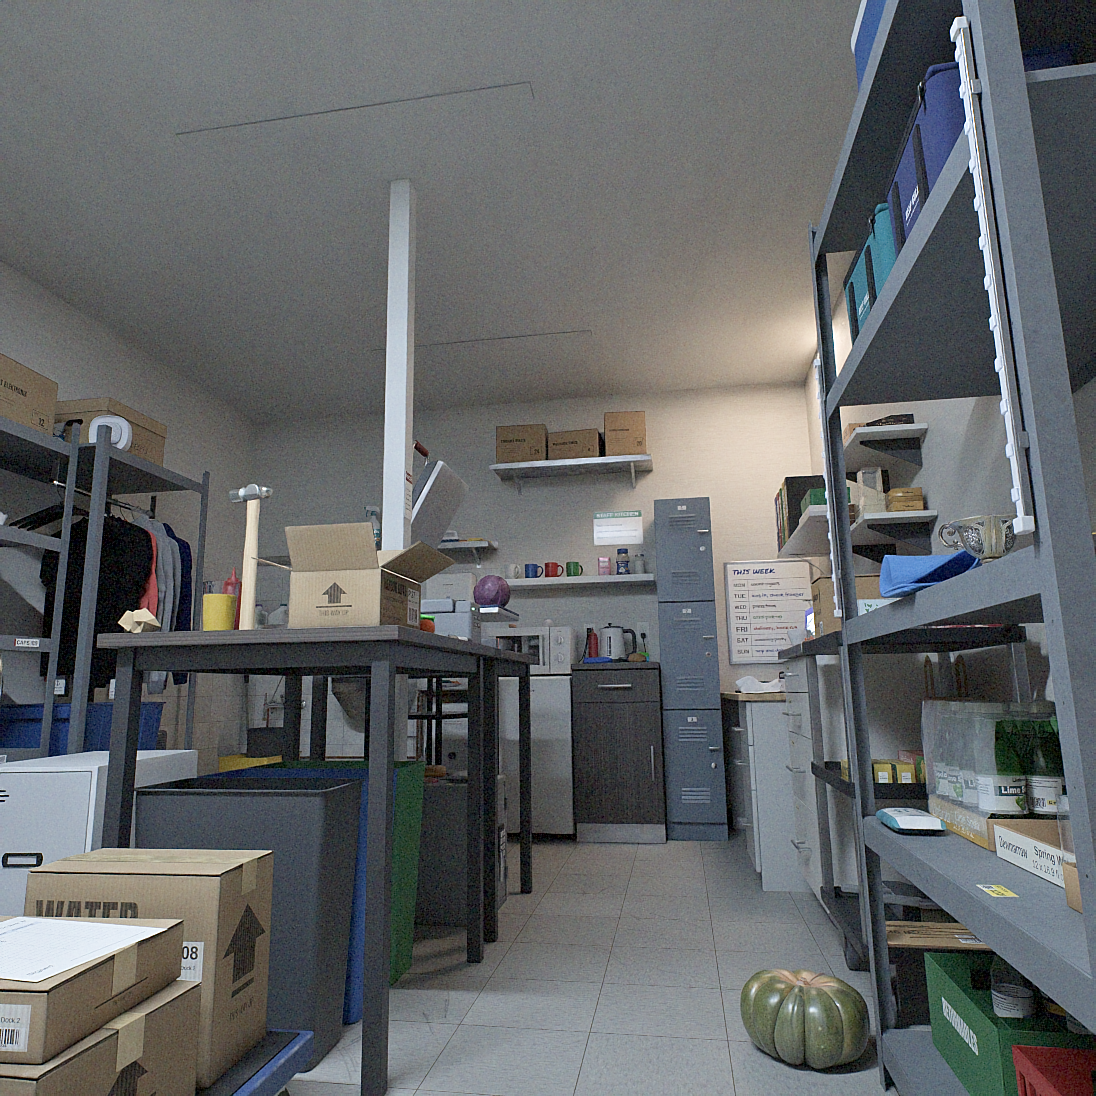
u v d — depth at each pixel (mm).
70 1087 923
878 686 2401
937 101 1125
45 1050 911
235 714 4901
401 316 2724
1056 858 1024
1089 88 831
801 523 3471
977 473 2141
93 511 3036
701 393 4831
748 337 4147
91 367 3813
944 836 1371
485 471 4987
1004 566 848
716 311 3856
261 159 2716
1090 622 716
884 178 1565
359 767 2364
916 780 1922
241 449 5121
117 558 3333
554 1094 1494
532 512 4883
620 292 3659
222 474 4890
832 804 2364
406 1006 1923
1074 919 878
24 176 2788
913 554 2743
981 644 1875
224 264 3374
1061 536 734
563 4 2120
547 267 3434
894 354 1489
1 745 3029
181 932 1186
